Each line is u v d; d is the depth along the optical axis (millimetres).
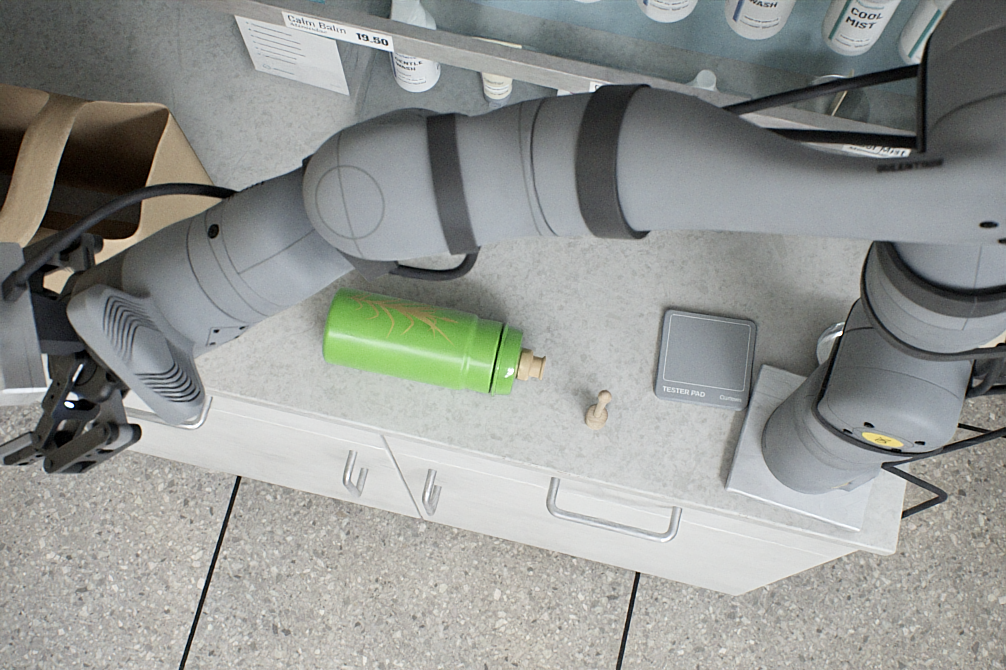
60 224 1324
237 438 1671
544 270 1315
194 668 2094
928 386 933
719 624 2113
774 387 1270
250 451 1767
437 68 1328
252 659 2098
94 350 721
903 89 1353
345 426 1380
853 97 1294
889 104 1360
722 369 1283
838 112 1335
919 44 974
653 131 615
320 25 1020
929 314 747
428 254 674
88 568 2132
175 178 1136
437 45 1005
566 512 1365
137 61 1369
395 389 1285
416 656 2099
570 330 1300
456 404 1281
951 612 2120
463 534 2147
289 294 731
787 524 1254
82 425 831
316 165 669
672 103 623
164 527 2148
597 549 1905
